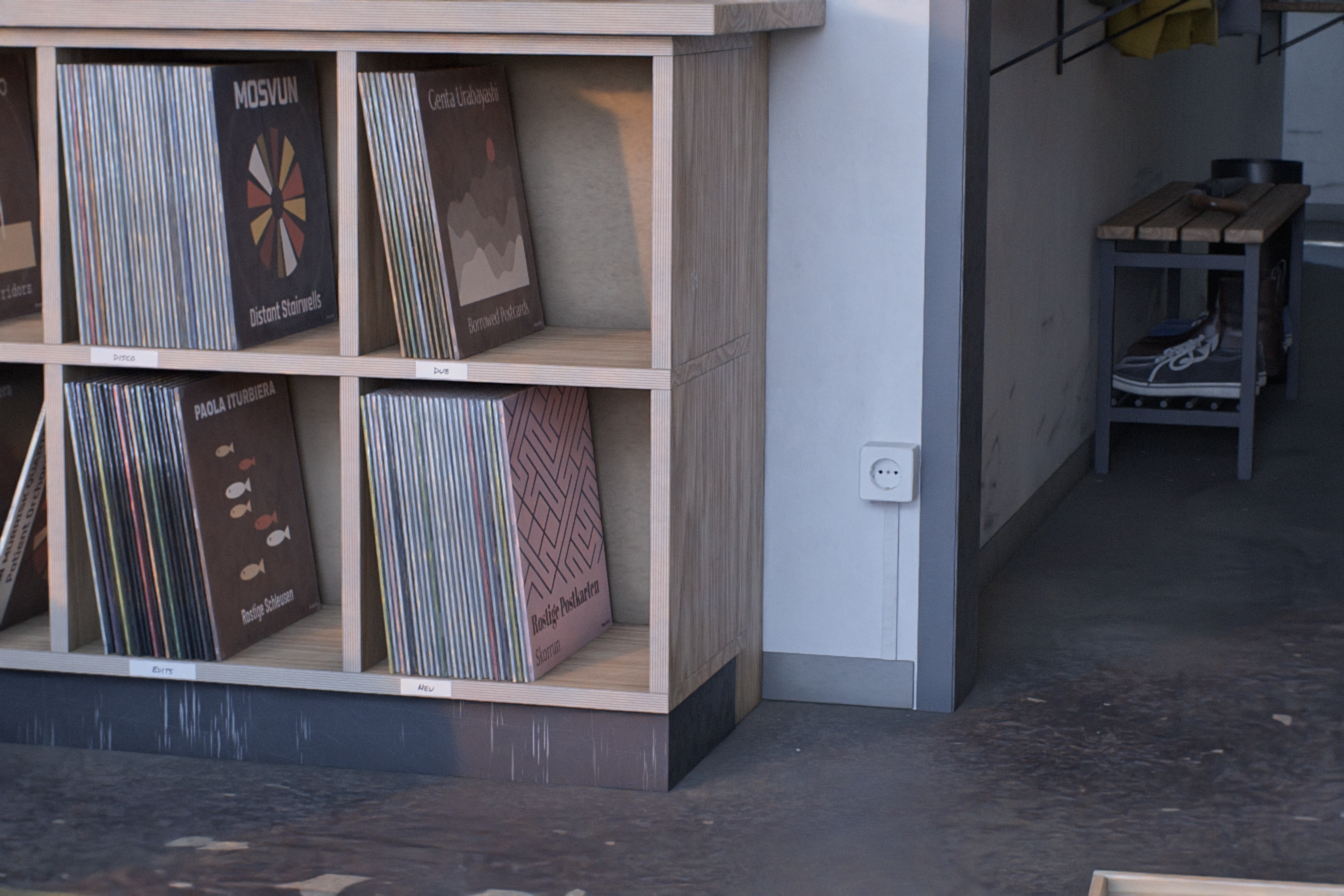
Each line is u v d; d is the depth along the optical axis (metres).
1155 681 4.162
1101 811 3.528
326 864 3.302
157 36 3.576
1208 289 7.117
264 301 3.693
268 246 3.710
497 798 3.564
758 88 3.868
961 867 3.308
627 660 3.699
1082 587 4.778
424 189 3.530
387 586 3.613
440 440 3.572
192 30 3.564
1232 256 5.718
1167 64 6.822
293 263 3.781
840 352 3.957
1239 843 3.404
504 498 3.558
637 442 3.871
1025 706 4.018
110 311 3.651
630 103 3.813
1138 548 5.096
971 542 4.045
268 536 3.843
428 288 3.541
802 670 4.022
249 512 3.797
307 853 3.342
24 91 3.983
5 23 3.577
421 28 3.453
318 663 3.672
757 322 3.919
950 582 3.955
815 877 3.268
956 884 3.247
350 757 3.686
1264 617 4.570
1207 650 4.350
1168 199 6.355
